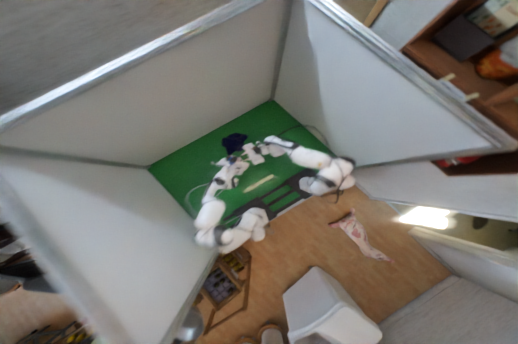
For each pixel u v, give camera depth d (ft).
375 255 6.210
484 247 4.726
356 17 5.936
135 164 4.037
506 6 1.469
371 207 6.965
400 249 6.723
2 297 6.586
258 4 1.939
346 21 1.803
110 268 1.866
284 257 6.714
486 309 5.190
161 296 2.058
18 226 1.524
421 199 4.619
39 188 1.961
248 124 4.635
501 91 1.726
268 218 4.157
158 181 4.429
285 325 6.369
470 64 1.772
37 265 4.871
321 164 2.058
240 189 4.383
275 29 2.510
